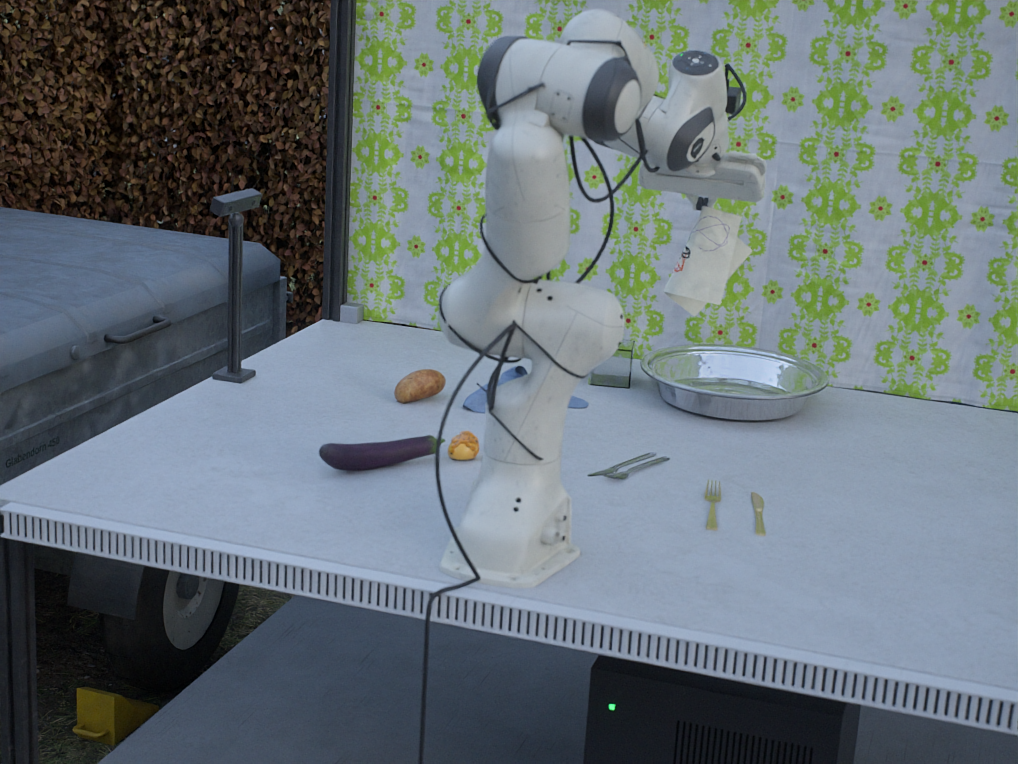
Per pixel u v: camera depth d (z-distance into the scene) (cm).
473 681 325.6
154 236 394.0
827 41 312.5
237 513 244.1
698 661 212.7
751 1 314.5
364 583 225.3
